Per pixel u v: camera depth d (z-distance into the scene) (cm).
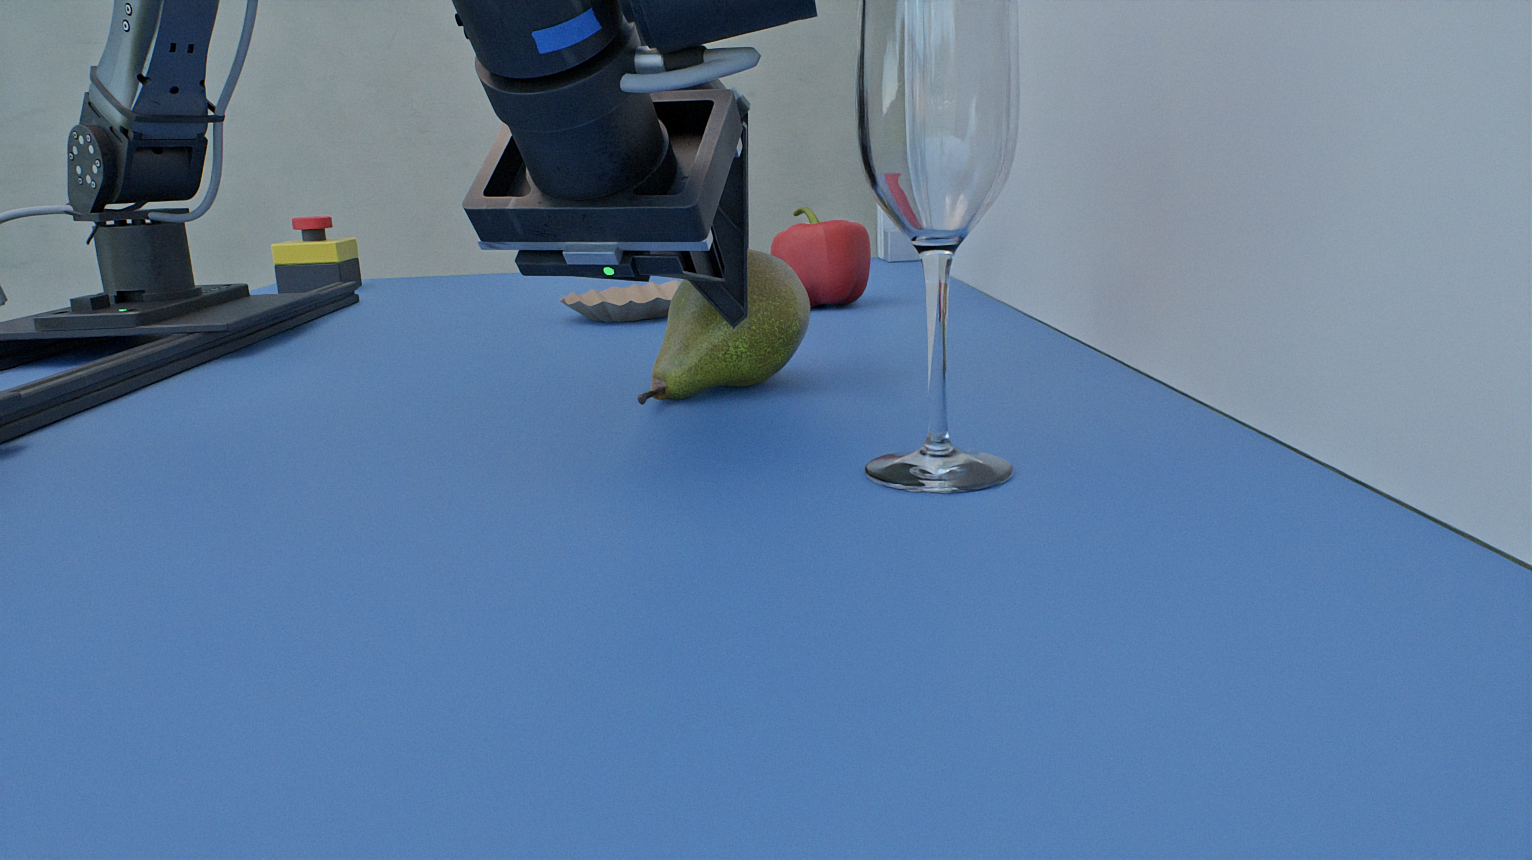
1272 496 40.2
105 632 32.5
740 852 20.9
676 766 24.0
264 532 40.9
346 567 36.9
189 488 47.1
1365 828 21.0
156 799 23.7
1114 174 65.3
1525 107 32.3
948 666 28.1
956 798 22.4
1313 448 44.6
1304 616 30.2
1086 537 36.8
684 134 47.7
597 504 42.5
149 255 83.9
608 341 81.0
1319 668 27.3
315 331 92.0
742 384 61.9
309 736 26.0
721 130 45.2
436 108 232.7
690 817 22.1
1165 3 57.0
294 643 31.1
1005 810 21.9
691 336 58.8
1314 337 44.1
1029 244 83.8
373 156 234.0
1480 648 28.0
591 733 25.5
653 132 44.1
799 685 27.4
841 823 21.7
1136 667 27.6
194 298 86.0
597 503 42.6
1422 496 37.8
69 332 78.3
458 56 230.7
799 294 61.2
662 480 45.3
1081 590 32.5
